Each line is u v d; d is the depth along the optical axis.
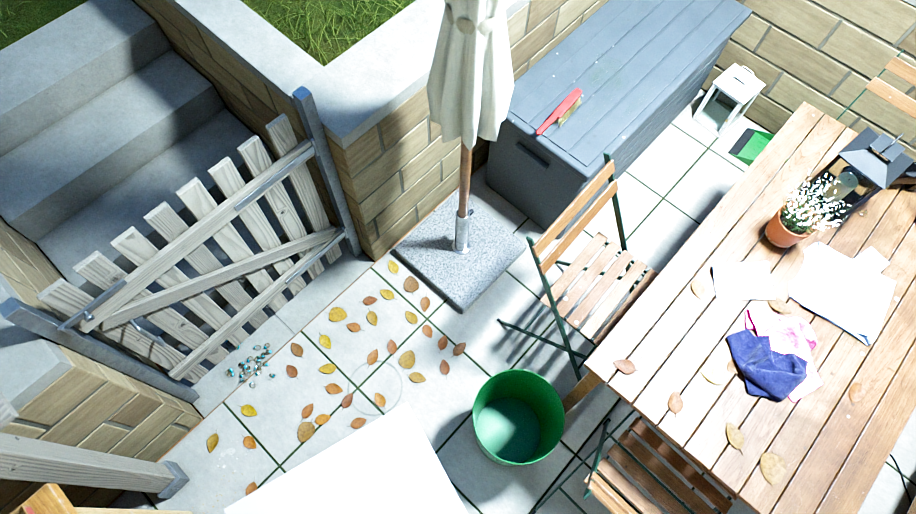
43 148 2.205
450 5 1.265
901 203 1.841
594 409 2.251
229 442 2.171
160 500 2.078
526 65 2.390
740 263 1.716
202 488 2.098
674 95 2.424
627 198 2.682
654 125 2.526
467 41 1.310
